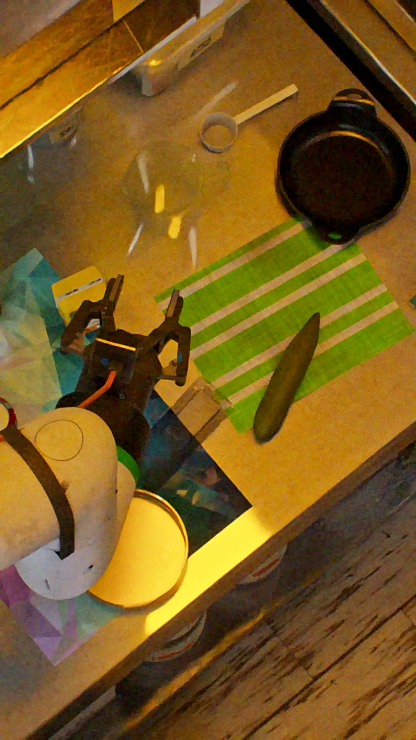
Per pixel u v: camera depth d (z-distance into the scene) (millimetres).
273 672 3019
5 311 2328
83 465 1702
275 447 2282
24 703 2189
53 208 2369
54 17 1586
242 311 2330
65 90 1663
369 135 2395
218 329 2323
